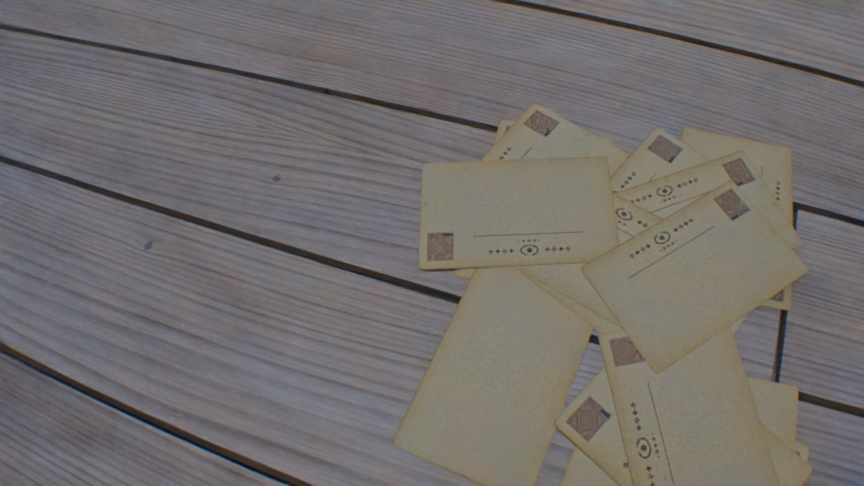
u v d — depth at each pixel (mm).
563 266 573
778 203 587
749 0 729
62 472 512
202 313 580
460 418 514
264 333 565
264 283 590
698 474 474
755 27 706
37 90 751
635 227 587
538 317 551
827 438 476
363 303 573
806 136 625
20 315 593
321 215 623
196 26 779
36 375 559
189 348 563
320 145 666
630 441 492
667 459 482
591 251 578
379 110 683
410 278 582
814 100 648
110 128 705
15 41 806
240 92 714
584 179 617
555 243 585
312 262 598
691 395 505
